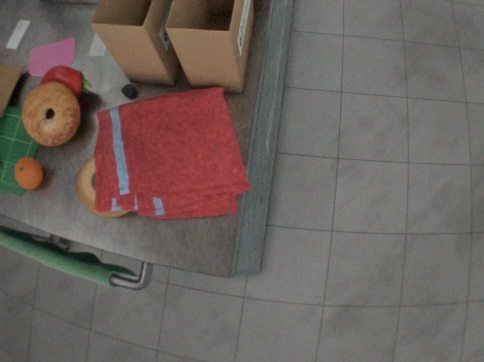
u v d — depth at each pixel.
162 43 0.622
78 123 0.652
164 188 0.592
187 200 0.591
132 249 0.562
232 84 0.666
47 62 0.748
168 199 0.590
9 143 0.656
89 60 0.745
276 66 1.090
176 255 0.557
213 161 0.618
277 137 1.509
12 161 0.637
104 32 0.568
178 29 0.536
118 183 0.556
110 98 0.700
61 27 0.794
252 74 0.712
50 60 0.750
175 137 0.641
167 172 0.610
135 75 0.687
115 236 0.572
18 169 0.580
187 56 0.599
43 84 0.620
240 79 0.655
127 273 0.692
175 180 0.604
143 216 0.590
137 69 0.664
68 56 0.752
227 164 0.614
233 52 0.575
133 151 0.599
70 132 0.636
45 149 0.652
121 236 0.573
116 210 0.542
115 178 0.562
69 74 0.654
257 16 0.776
